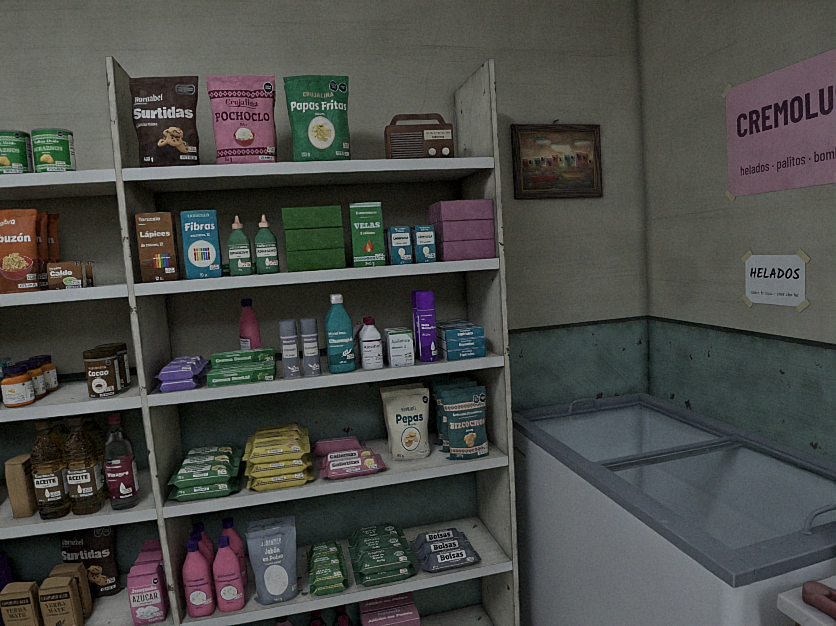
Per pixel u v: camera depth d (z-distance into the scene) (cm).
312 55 175.6
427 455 171.1
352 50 178.4
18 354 162.4
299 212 147.7
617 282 209.4
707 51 169.8
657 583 115.1
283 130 175.5
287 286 180.2
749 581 93.7
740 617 94.3
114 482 142.4
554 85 196.3
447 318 194.3
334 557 168.3
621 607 129.9
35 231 135.6
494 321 169.0
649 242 208.8
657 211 202.4
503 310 162.6
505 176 194.8
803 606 85.1
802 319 145.8
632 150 206.1
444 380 181.1
